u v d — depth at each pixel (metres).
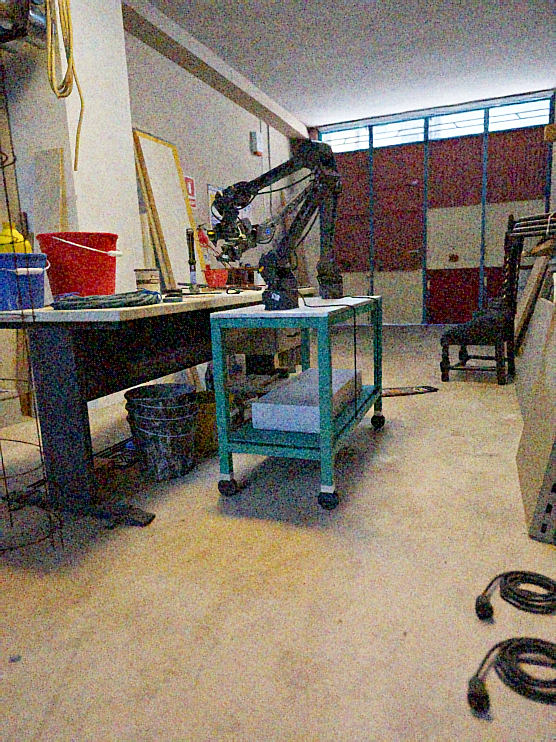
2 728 0.896
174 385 2.156
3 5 2.409
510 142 6.401
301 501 1.748
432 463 2.043
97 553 1.466
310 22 4.244
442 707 0.901
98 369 1.929
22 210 3.102
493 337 3.317
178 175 3.868
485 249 6.731
